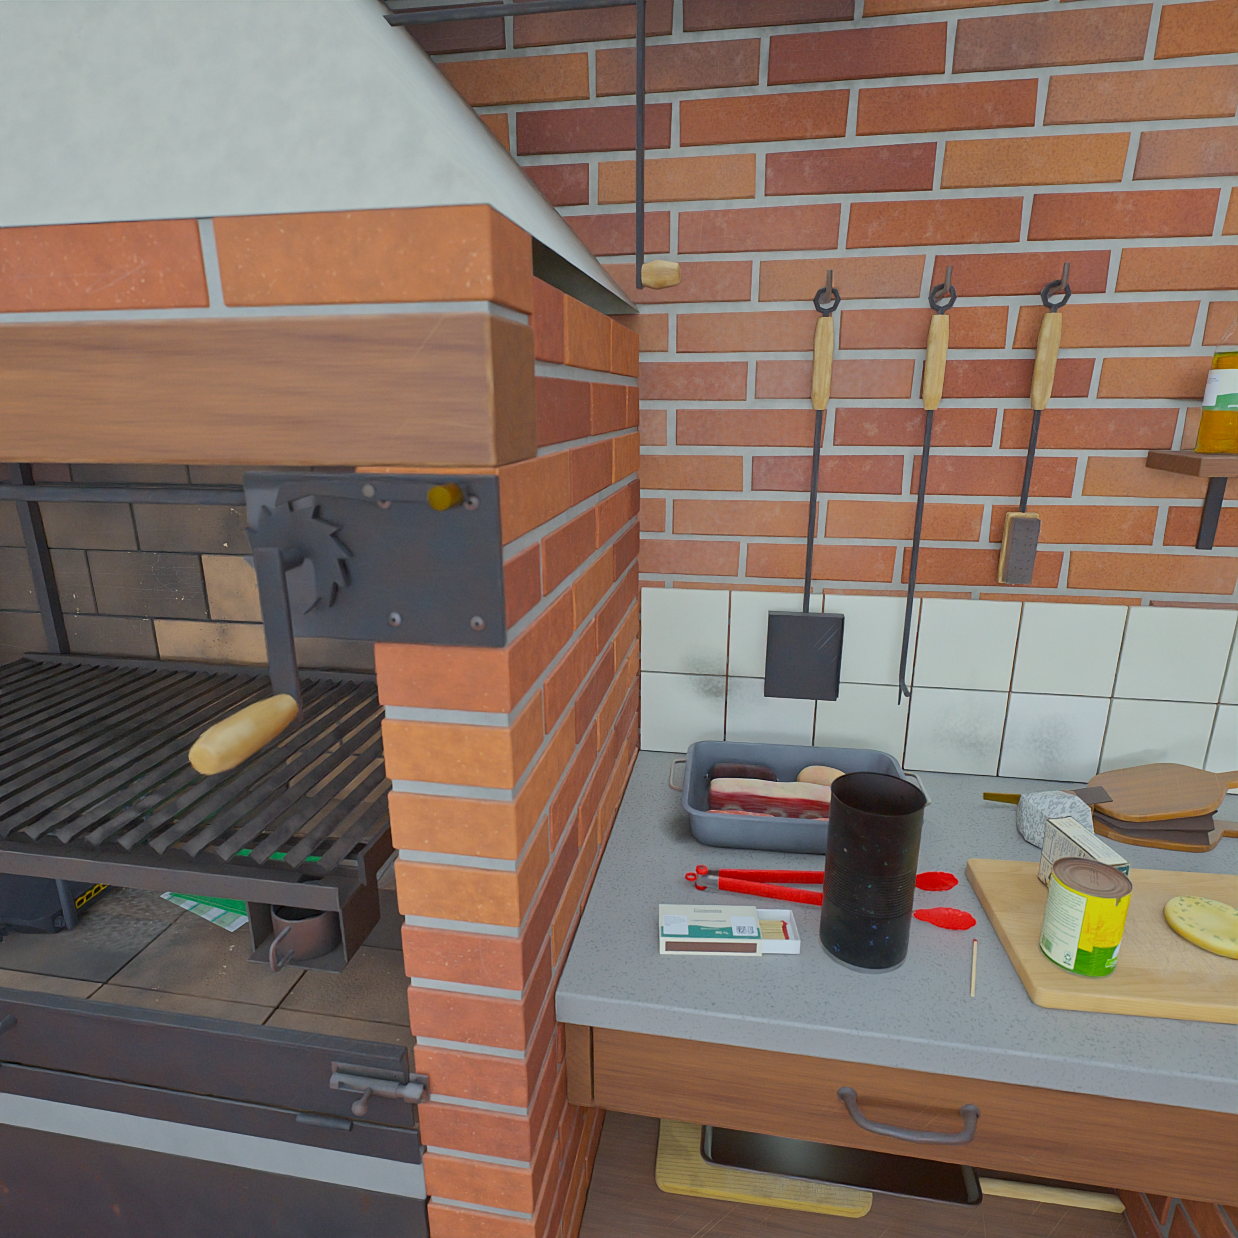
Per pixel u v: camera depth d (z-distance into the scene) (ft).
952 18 3.428
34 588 4.729
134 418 2.015
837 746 4.417
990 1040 2.543
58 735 3.692
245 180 1.853
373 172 1.798
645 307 3.988
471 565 1.958
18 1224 3.196
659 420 4.118
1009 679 4.142
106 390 2.006
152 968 3.343
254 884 2.565
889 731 4.338
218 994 3.195
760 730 4.472
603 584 3.339
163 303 1.953
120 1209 3.049
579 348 2.693
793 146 3.672
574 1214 3.351
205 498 3.249
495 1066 2.464
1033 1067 2.497
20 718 3.863
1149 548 3.890
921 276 3.718
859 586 4.195
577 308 2.638
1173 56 3.323
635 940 3.019
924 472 3.816
